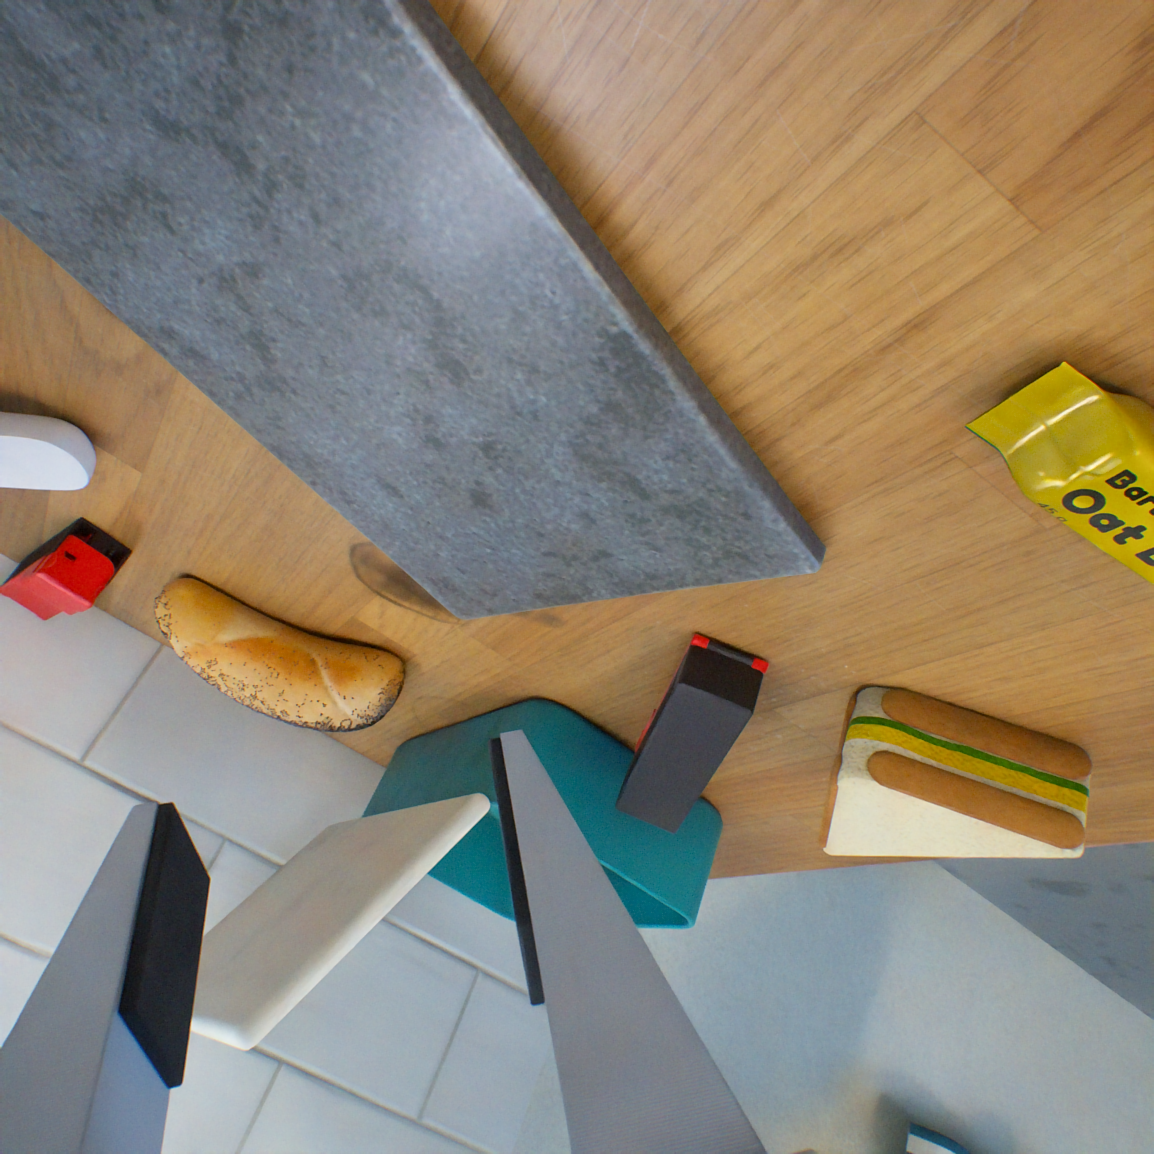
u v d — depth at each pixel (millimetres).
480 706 555
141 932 125
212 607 539
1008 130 204
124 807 622
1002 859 672
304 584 507
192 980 138
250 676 536
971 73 198
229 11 232
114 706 637
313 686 527
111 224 309
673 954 792
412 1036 666
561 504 342
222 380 357
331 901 459
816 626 371
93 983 119
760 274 253
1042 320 236
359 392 332
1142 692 334
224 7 232
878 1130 837
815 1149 802
